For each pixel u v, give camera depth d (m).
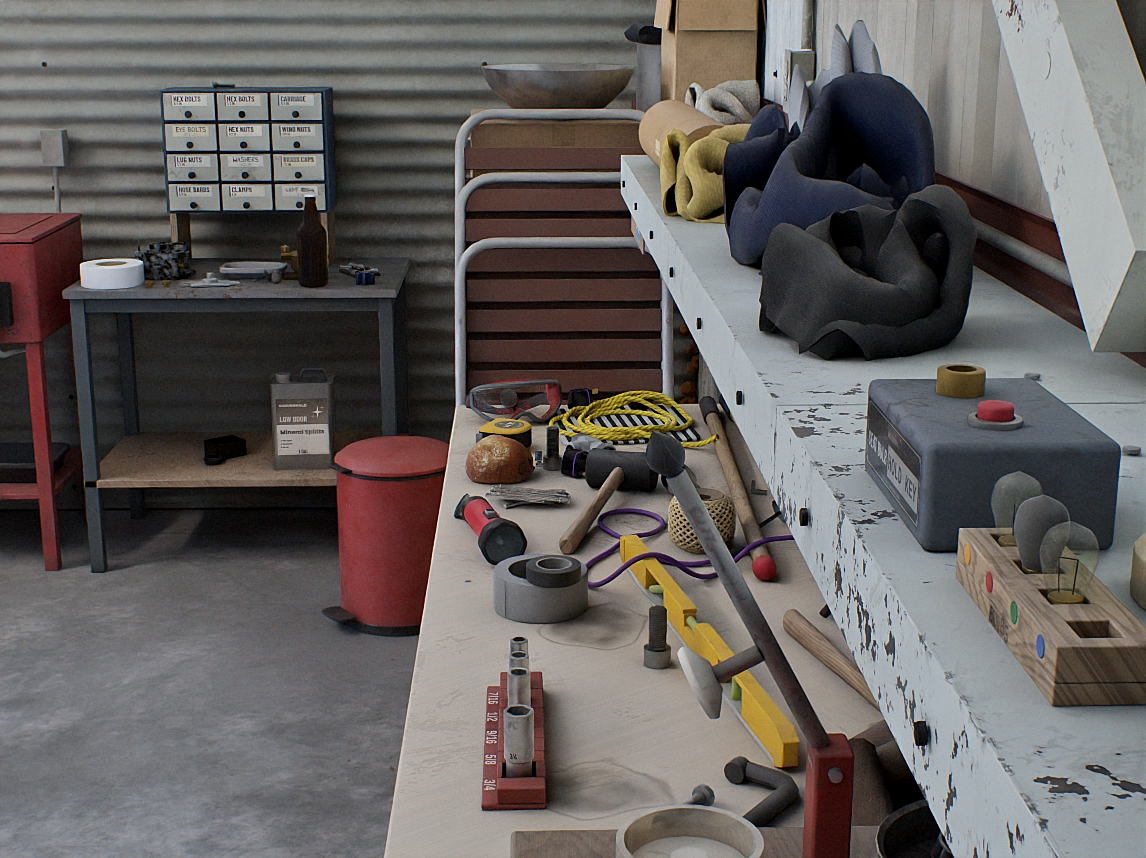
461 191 3.313
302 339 4.720
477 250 3.271
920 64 2.105
